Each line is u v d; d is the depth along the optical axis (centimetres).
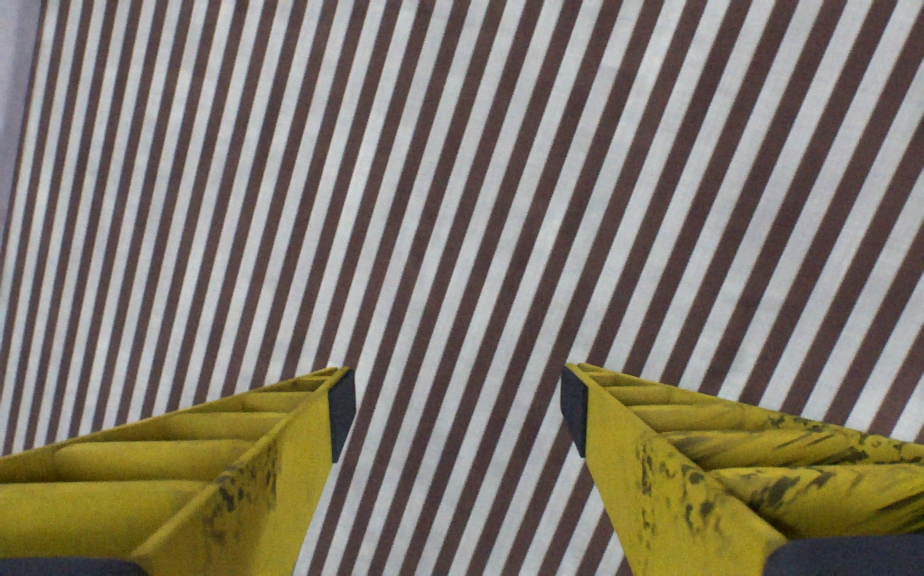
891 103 28.0
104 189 42.1
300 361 39.1
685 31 30.2
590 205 32.5
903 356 29.1
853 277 29.3
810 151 29.2
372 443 38.2
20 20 51.3
